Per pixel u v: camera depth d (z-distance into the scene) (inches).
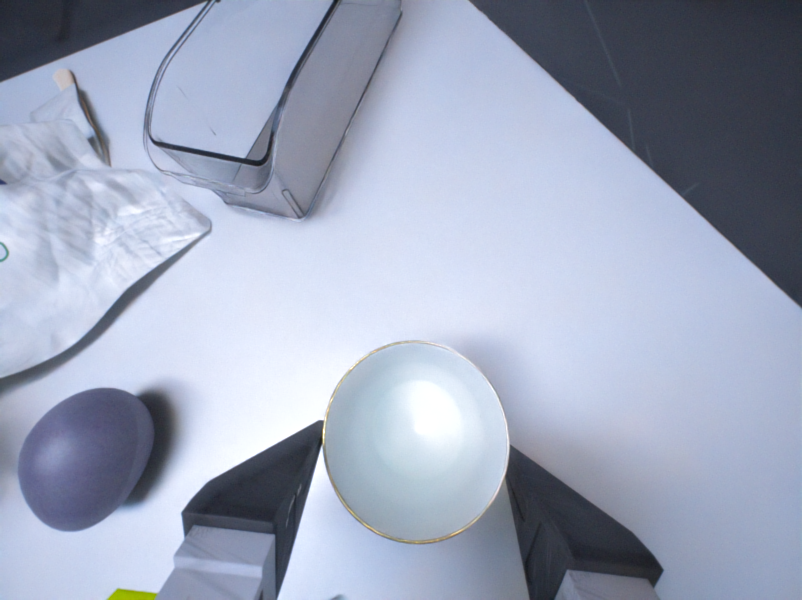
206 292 10.21
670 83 8.85
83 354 9.81
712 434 7.66
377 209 10.77
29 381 9.65
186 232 10.78
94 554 7.88
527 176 10.72
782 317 8.46
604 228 9.81
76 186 10.43
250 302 9.95
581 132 11.18
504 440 5.10
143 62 14.74
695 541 6.99
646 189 10.16
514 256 9.74
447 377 7.01
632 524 7.19
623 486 7.45
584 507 4.22
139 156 12.61
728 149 8.36
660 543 7.03
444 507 5.54
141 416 7.85
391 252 10.15
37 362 9.11
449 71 12.82
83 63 15.11
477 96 12.20
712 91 8.10
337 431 5.70
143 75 14.40
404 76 12.94
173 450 8.59
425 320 9.26
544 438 7.94
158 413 8.97
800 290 8.37
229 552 3.20
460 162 11.17
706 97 8.27
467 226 10.24
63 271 10.55
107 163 12.42
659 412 7.92
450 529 4.77
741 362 8.16
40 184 10.14
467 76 12.63
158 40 15.25
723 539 6.96
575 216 10.04
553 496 4.37
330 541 7.56
